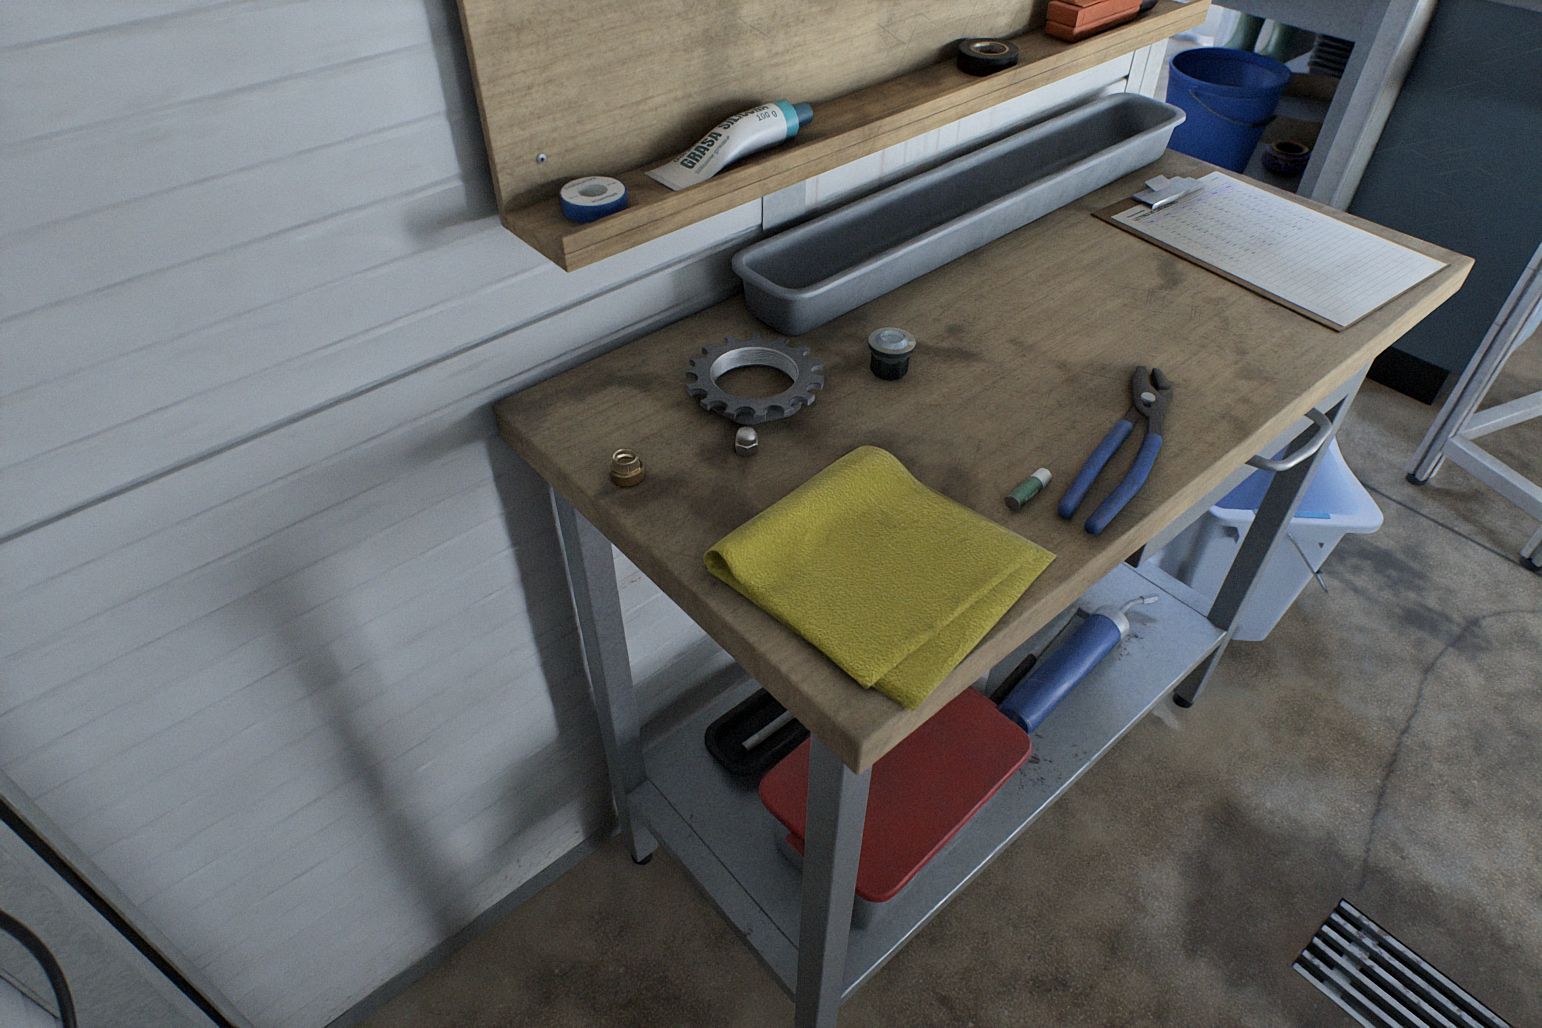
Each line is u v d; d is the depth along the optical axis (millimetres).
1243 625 1775
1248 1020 1332
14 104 577
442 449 915
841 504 793
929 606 725
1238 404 915
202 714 895
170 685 857
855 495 801
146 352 699
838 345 985
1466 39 1950
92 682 805
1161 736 1659
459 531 983
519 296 882
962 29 1037
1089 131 1298
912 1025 1327
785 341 950
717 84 866
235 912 1061
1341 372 974
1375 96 2015
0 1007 712
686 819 1308
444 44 723
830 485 795
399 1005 1346
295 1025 1241
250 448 789
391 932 1272
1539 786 1590
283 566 868
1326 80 3007
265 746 964
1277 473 1349
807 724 697
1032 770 1361
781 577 745
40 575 731
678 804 1324
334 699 992
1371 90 2028
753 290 989
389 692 1038
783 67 905
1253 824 1541
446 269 820
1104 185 1238
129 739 857
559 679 1223
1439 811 1557
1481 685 1735
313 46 665
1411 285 1061
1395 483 2122
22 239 615
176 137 640
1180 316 1024
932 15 997
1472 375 1936
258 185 688
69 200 619
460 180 787
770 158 836
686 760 1373
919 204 1141
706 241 997
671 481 837
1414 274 1078
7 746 786
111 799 878
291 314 753
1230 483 1051
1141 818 1549
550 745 1286
